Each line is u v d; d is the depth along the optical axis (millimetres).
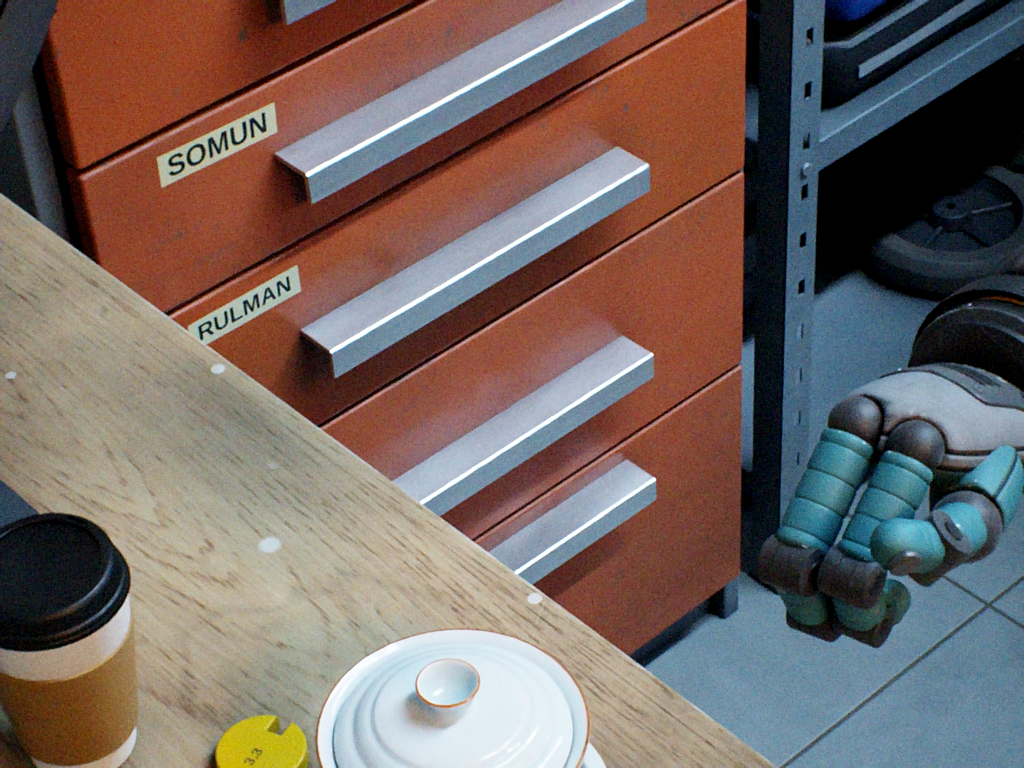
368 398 1713
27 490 1130
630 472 1962
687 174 1847
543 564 1900
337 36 1521
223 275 1551
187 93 1457
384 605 1060
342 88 1545
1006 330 682
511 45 1612
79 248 1504
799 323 2079
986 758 2116
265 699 1022
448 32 1589
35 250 1274
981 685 2181
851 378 2314
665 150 1813
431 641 951
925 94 2050
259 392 1176
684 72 1784
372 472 1127
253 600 1067
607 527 1939
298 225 1577
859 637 630
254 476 1129
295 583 1074
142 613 1065
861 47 1978
